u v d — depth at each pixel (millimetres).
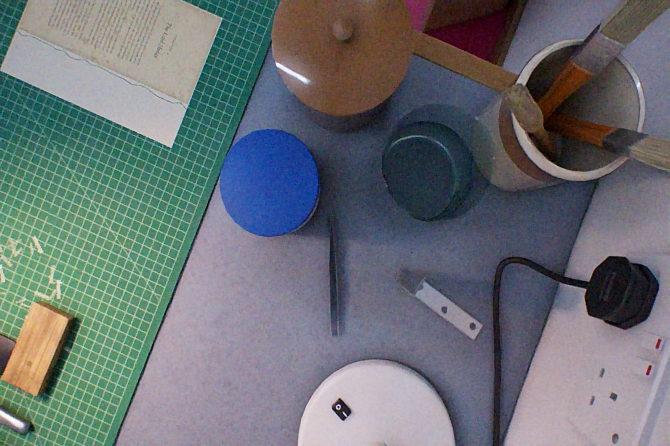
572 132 411
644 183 424
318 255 507
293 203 427
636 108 377
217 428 501
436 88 513
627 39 341
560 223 508
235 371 503
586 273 464
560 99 404
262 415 502
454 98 512
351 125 468
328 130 511
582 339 428
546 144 417
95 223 506
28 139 509
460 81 513
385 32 399
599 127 389
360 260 507
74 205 506
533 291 505
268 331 504
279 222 427
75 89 510
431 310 505
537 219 508
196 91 510
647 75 491
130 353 501
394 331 504
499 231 507
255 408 502
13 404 500
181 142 508
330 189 509
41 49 512
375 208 509
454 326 504
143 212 506
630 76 375
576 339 438
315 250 507
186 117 509
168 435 501
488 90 513
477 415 501
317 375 503
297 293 506
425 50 514
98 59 511
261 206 427
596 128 390
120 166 508
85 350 501
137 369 501
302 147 429
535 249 507
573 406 389
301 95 402
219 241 508
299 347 504
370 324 504
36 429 499
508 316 504
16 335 502
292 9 402
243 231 508
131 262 504
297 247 507
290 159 429
